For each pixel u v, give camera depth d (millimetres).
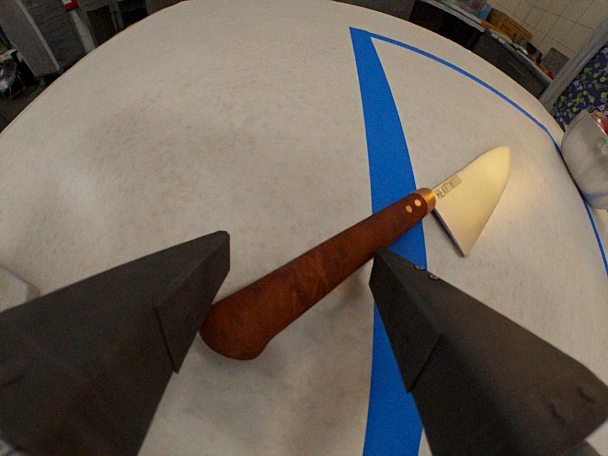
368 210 135
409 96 206
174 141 138
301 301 89
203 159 134
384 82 210
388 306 81
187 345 58
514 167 198
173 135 140
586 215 225
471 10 850
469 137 197
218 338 74
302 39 239
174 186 123
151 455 57
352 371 97
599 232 222
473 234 135
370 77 210
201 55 198
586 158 208
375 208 137
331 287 96
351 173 145
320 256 96
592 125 182
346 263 98
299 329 102
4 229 78
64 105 147
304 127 158
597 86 271
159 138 137
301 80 187
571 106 387
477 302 58
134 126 140
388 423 85
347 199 136
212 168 132
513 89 408
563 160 292
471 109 233
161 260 62
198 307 68
